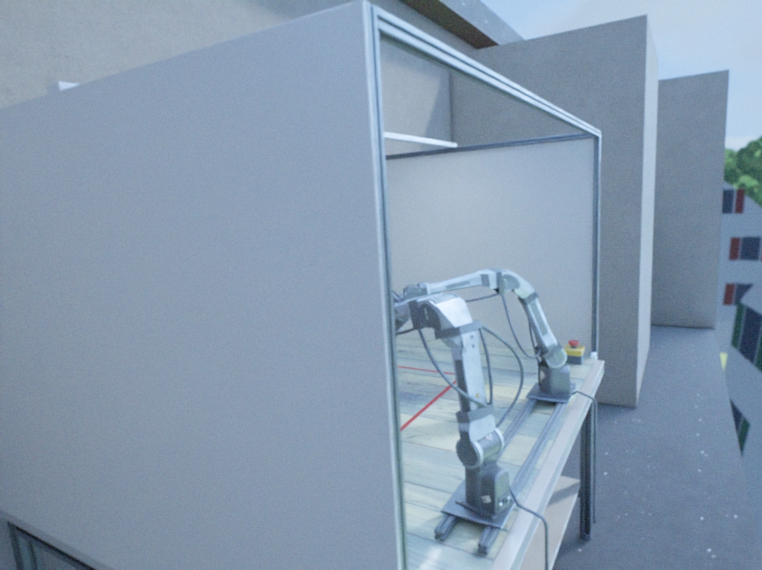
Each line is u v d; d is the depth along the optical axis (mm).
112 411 857
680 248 4914
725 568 1903
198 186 653
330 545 651
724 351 14425
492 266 2138
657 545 2046
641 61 2922
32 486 1072
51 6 1305
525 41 3213
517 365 1931
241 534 740
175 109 648
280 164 579
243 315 654
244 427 694
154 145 681
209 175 639
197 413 740
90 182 770
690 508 2263
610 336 3281
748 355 13938
